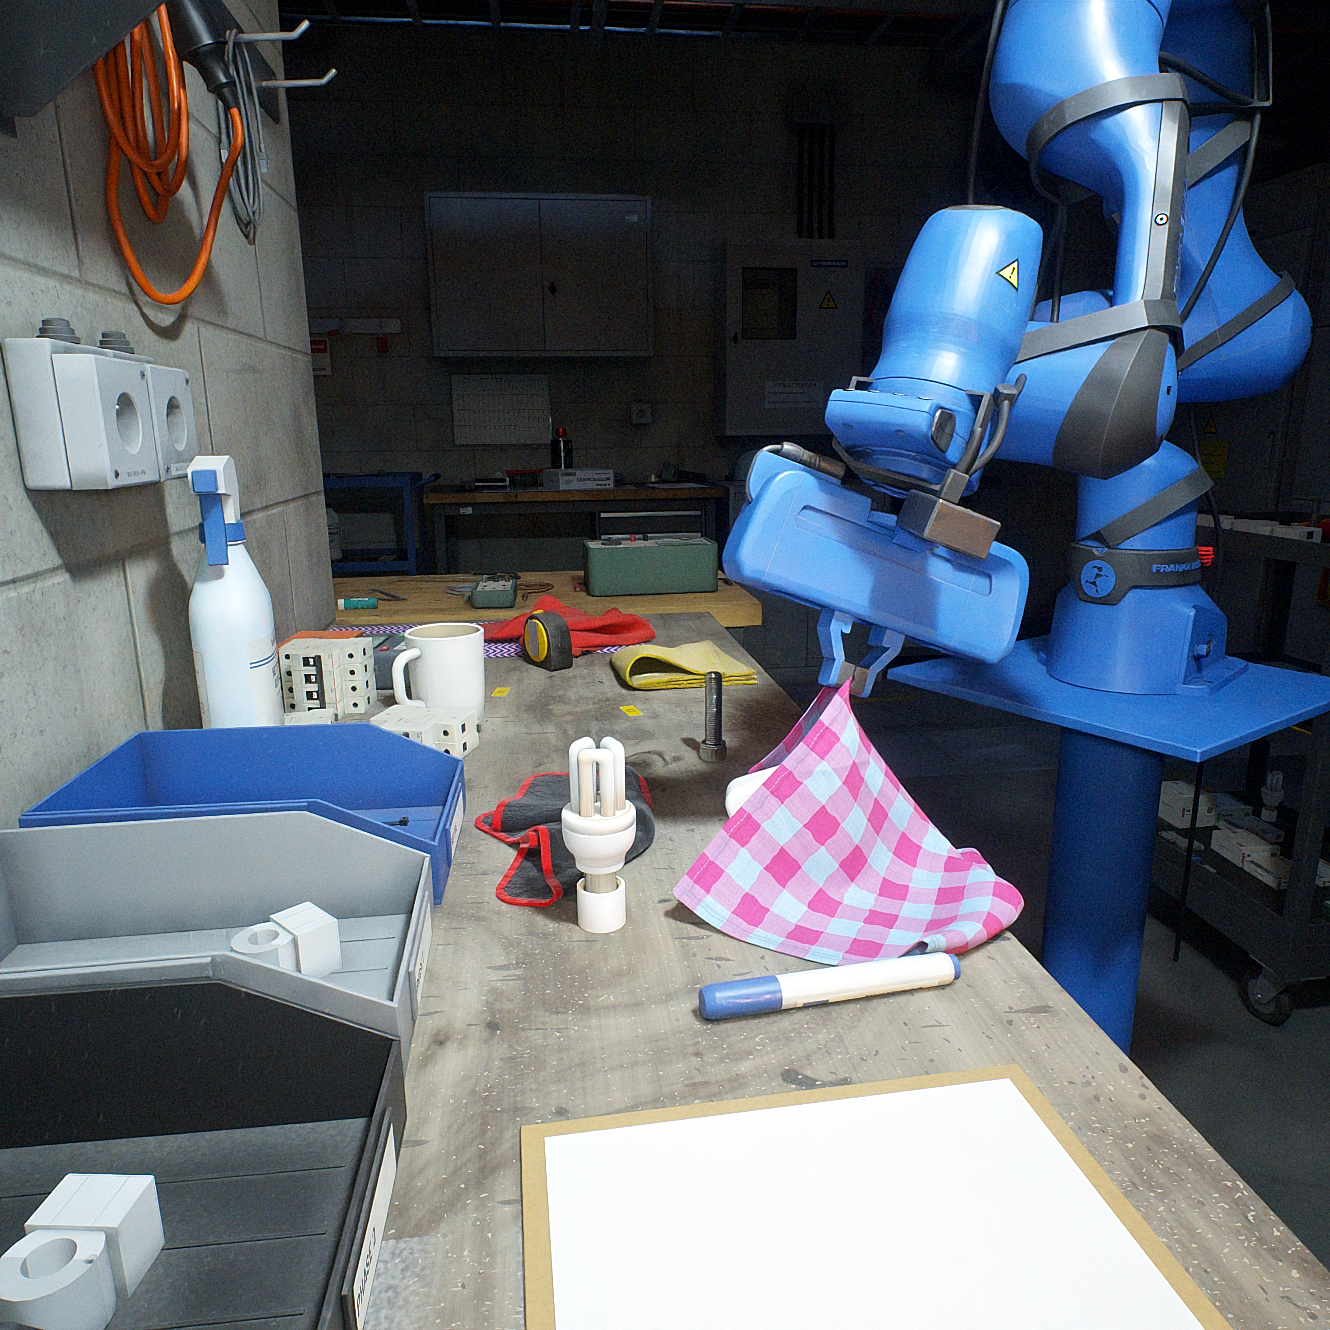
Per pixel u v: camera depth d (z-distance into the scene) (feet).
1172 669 3.077
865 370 14.530
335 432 13.754
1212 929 6.933
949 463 1.883
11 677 1.956
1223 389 2.910
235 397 3.496
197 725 2.980
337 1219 1.185
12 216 2.034
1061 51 2.107
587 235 12.653
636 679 3.614
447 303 12.626
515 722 3.222
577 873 2.055
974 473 1.900
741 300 13.148
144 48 2.747
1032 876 7.775
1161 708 2.942
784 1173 1.252
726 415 13.492
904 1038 1.542
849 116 13.657
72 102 2.327
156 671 2.684
